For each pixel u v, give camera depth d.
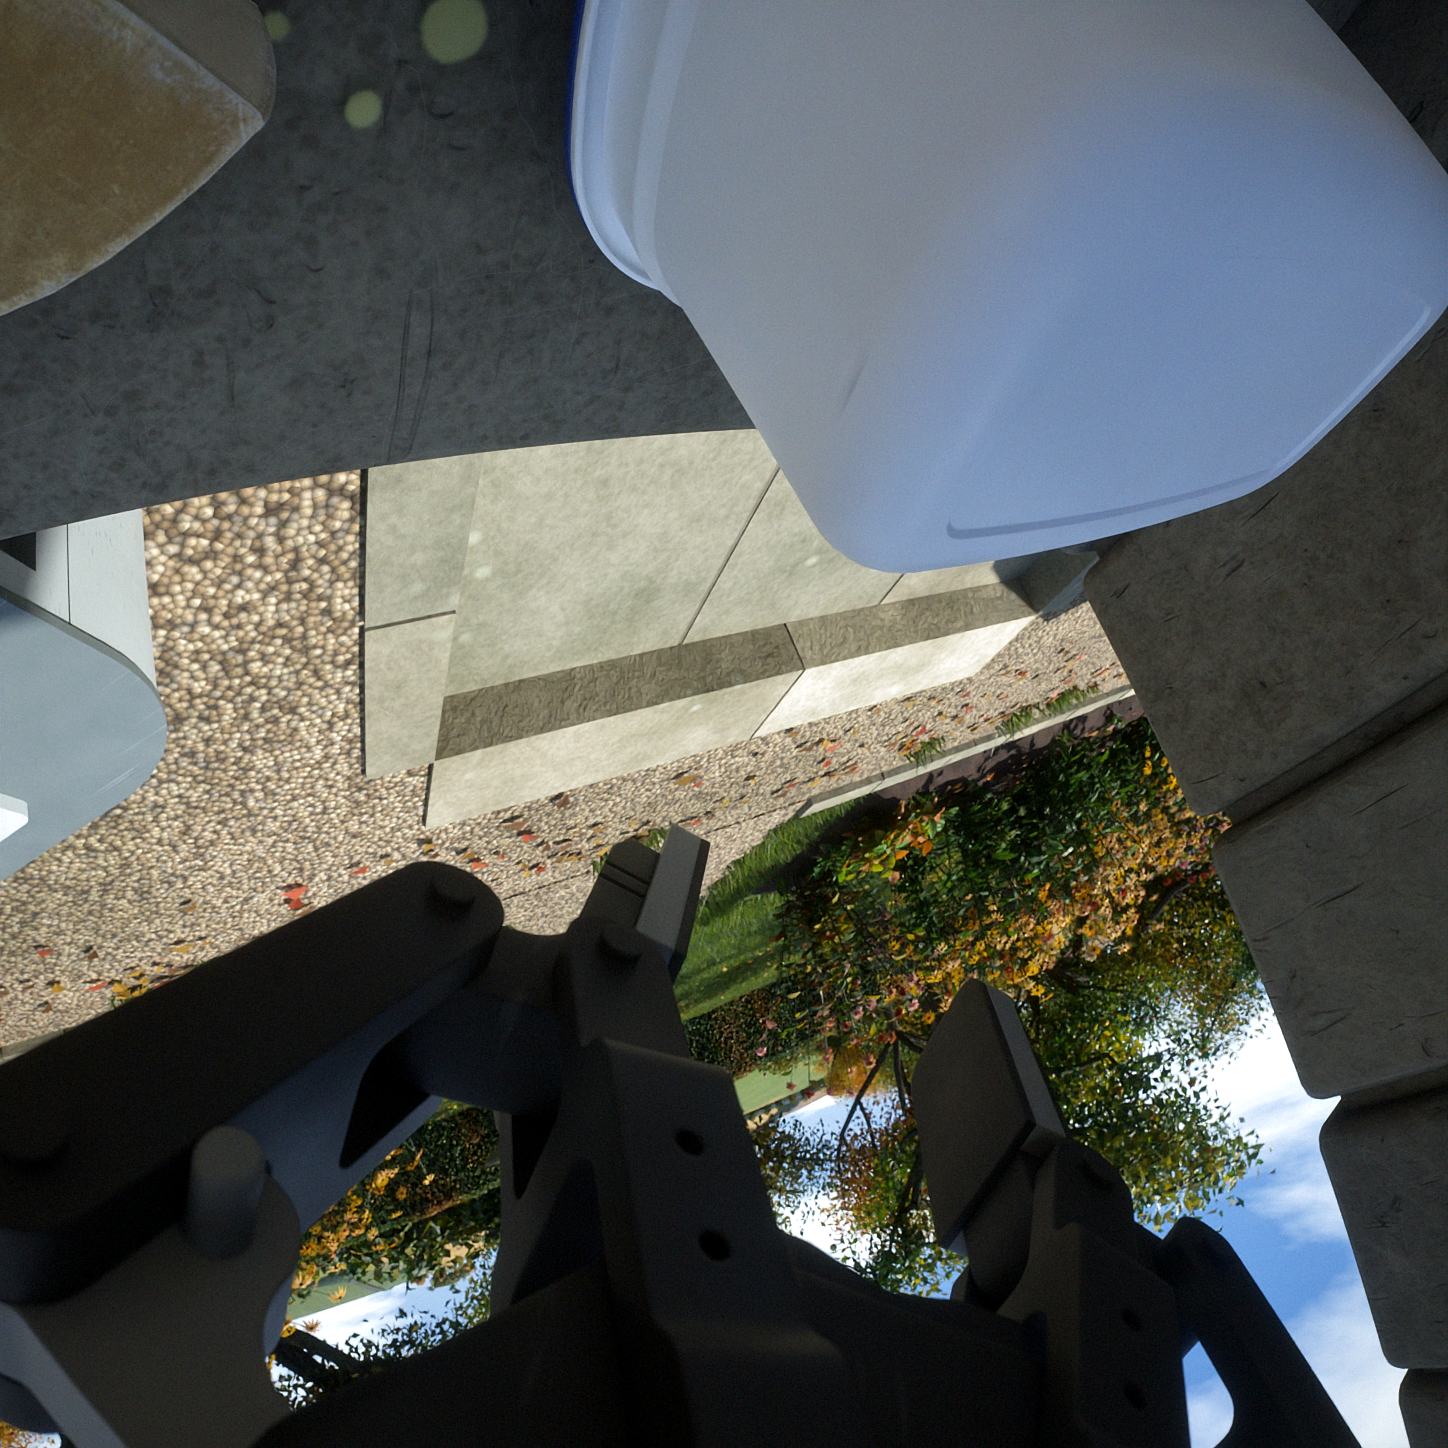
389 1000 0.067
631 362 0.184
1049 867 3.943
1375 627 0.195
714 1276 0.051
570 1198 0.068
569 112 0.111
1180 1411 0.053
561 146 0.130
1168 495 0.126
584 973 0.084
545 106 0.122
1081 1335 0.058
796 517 1.449
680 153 0.100
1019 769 4.232
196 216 0.111
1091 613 2.420
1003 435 0.089
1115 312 0.075
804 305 0.089
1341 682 0.207
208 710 1.025
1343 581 0.201
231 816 1.300
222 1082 0.051
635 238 0.119
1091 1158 0.090
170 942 1.655
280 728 1.143
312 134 0.109
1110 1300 0.063
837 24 0.071
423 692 1.213
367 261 0.133
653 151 0.104
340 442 0.167
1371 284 0.087
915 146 0.068
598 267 0.157
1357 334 0.099
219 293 0.124
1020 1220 0.091
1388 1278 0.202
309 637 0.997
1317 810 0.220
